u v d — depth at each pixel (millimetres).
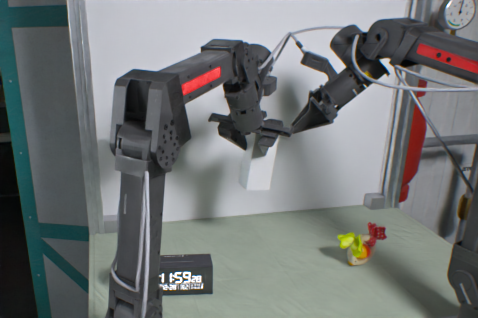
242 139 993
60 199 1501
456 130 1727
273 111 1209
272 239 1171
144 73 657
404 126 1231
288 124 1226
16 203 3628
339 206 1333
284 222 1255
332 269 1036
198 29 1114
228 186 1270
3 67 1380
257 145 987
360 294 947
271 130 913
